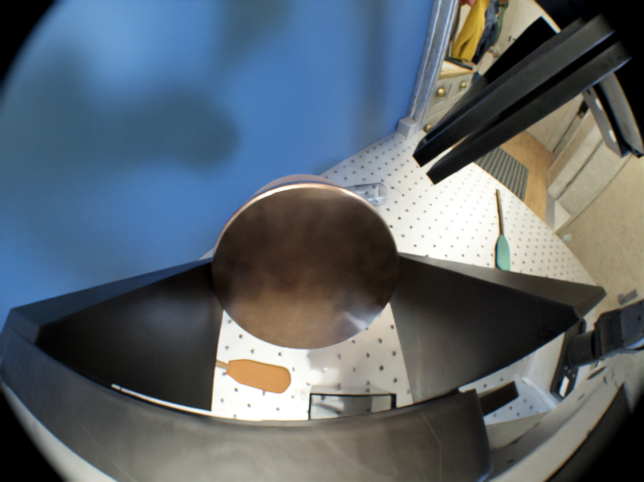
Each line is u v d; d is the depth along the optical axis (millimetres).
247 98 208
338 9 183
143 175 173
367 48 262
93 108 95
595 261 538
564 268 312
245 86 195
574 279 296
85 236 146
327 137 354
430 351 61
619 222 416
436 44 317
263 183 320
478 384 218
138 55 97
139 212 192
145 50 99
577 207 1341
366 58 277
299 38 189
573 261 321
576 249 752
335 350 254
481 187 424
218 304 89
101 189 141
